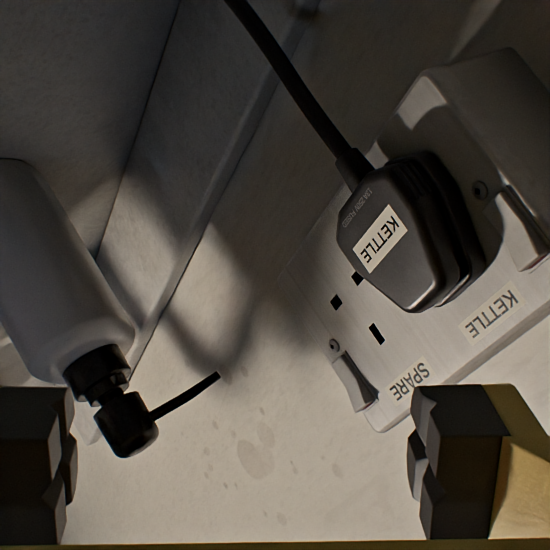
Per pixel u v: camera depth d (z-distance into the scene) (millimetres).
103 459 846
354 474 481
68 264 437
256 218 466
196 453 652
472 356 304
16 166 456
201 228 504
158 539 799
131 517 841
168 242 526
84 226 577
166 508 750
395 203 276
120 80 454
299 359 483
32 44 389
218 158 445
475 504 114
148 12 417
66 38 399
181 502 715
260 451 564
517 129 276
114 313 443
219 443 611
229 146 433
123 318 452
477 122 269
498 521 114
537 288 269
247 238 481
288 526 571
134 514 830
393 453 443
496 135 269
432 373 325
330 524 524
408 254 280
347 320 357
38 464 109
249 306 507
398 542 77
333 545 76
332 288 357
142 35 431
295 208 434
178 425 660
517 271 273
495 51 294
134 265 579
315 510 533
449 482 113
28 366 430
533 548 76
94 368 439
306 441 511
